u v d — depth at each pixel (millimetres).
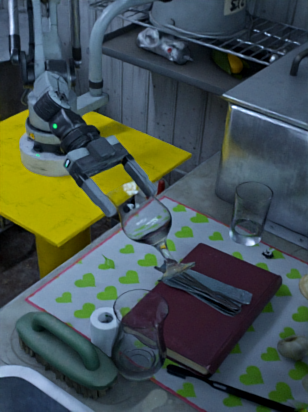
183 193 1253
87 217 1153
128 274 1062
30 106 1186
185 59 1803
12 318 977
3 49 1889
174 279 1003
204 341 916
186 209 1209
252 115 1077
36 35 955
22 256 2321
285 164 1092
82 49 2328
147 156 1321
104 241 1126
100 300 1013
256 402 861
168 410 858
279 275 1031
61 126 838
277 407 855
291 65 1155
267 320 992
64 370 856
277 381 901
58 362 863
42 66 916
